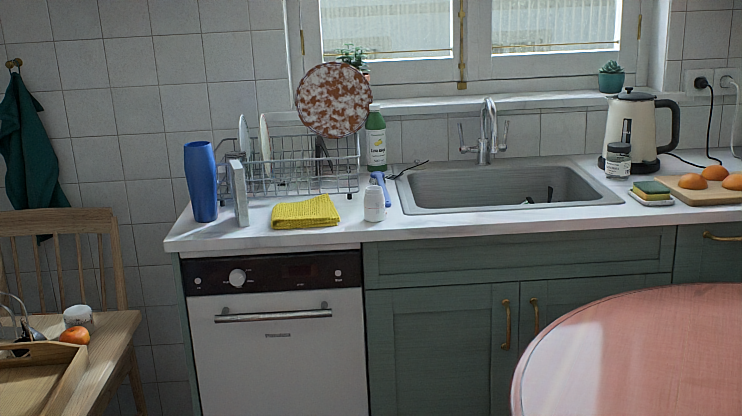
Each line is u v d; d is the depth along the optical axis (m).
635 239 1.807
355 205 1.908
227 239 1.712
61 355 1.474
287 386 1.878
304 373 1.868
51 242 2.350
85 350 1.474
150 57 2.175
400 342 1.873
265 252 1.759
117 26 2.142
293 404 1.896
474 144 2.303
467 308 1.841
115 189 2.302
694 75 2.225
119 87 2.200
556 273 1.820
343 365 1.865
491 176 2.210
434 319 1.856
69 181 2.287
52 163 2.207
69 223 2.112
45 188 2.200
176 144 2.264
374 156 2.191
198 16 2.143
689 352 1.398
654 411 1.219
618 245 1.810
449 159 2.315
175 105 2.225
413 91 2.367
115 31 2.147
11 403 1.344
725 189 1.836
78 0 2.114
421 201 2.220
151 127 2.243
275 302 1.800
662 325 1.508
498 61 2.341
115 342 1.579
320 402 1.898
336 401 1.899
